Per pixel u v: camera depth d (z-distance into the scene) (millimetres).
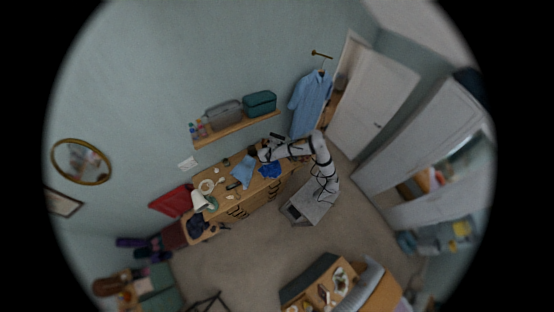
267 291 966
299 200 946
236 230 1442
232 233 1413
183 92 460
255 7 307
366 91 1325
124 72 206
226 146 958
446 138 414
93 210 313
